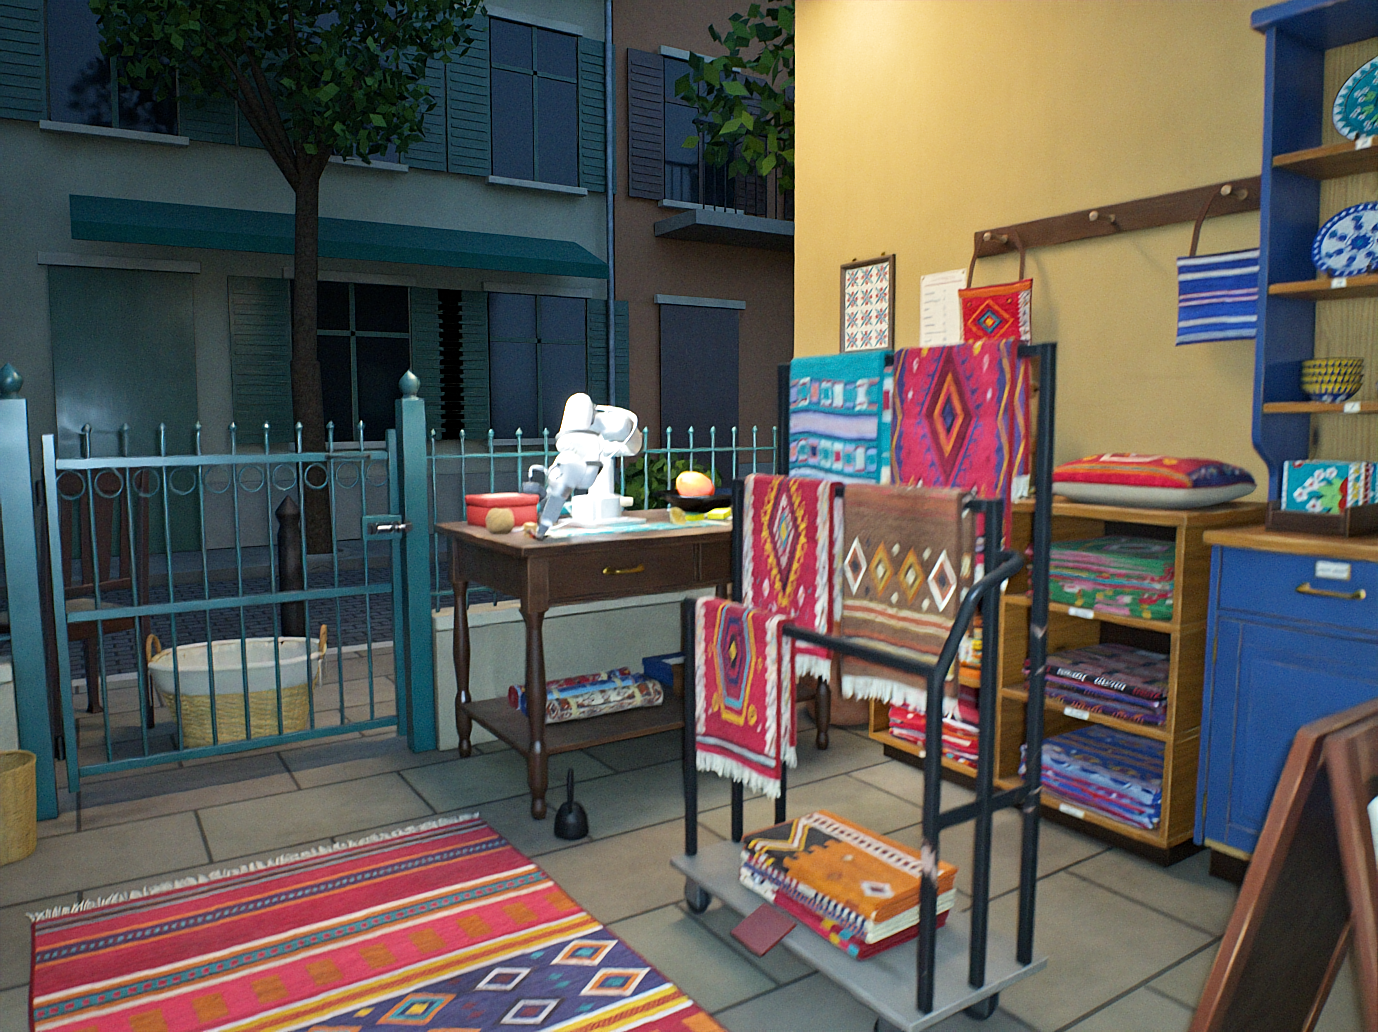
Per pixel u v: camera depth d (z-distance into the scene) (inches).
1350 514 80.81
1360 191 88.56
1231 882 88.90
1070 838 99.64
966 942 70.32
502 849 97.96
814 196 155.25
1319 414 93.07
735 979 74.94
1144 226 107.16
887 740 121.87
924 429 71.40
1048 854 96.03
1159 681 96.07
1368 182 87.92
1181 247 104.47
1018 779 107.12
